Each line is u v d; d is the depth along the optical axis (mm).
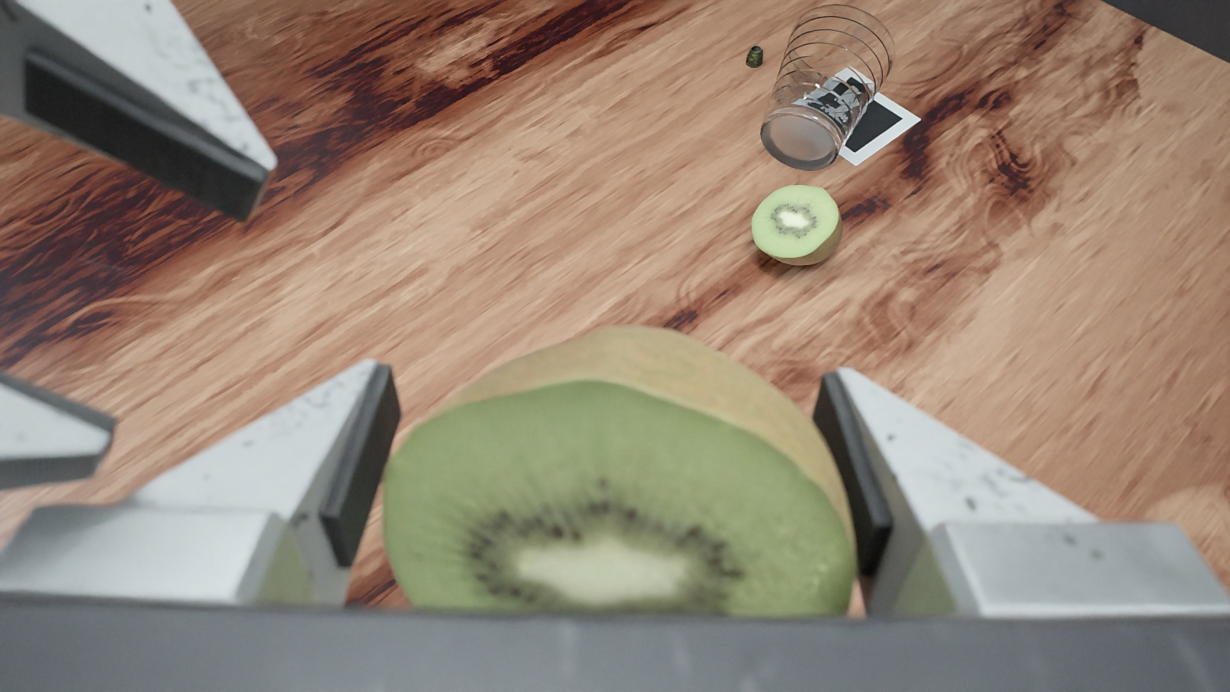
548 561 89
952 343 448
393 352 470
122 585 61
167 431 450
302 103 605
